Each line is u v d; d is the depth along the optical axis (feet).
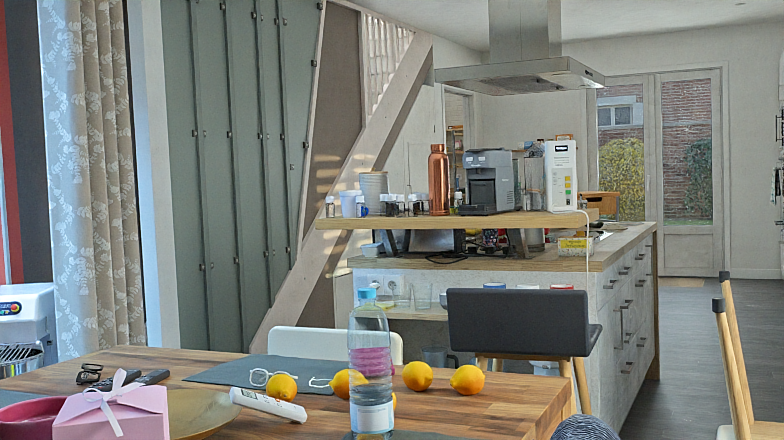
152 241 13.048
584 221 8.644
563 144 8.947
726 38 25.959
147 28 12.883
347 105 19.899
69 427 3.595
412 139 23.437
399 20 22.552
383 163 21.601
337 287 19.093
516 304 7.172
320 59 18.666
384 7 20.669
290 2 17.360
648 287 13.785
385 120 21.716
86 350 11.566
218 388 5.987
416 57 23.789
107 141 11.969
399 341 7.051
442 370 6.251
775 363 15.419
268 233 16.385
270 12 16.628
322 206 18.608
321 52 18.713
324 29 18.856
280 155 16.930
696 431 11.769
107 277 11.856
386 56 21.907
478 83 11.903
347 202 9.554
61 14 11.363
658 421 12.287
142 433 3.678
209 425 4.953
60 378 6.491
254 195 16.026
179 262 13.901
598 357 9.253
